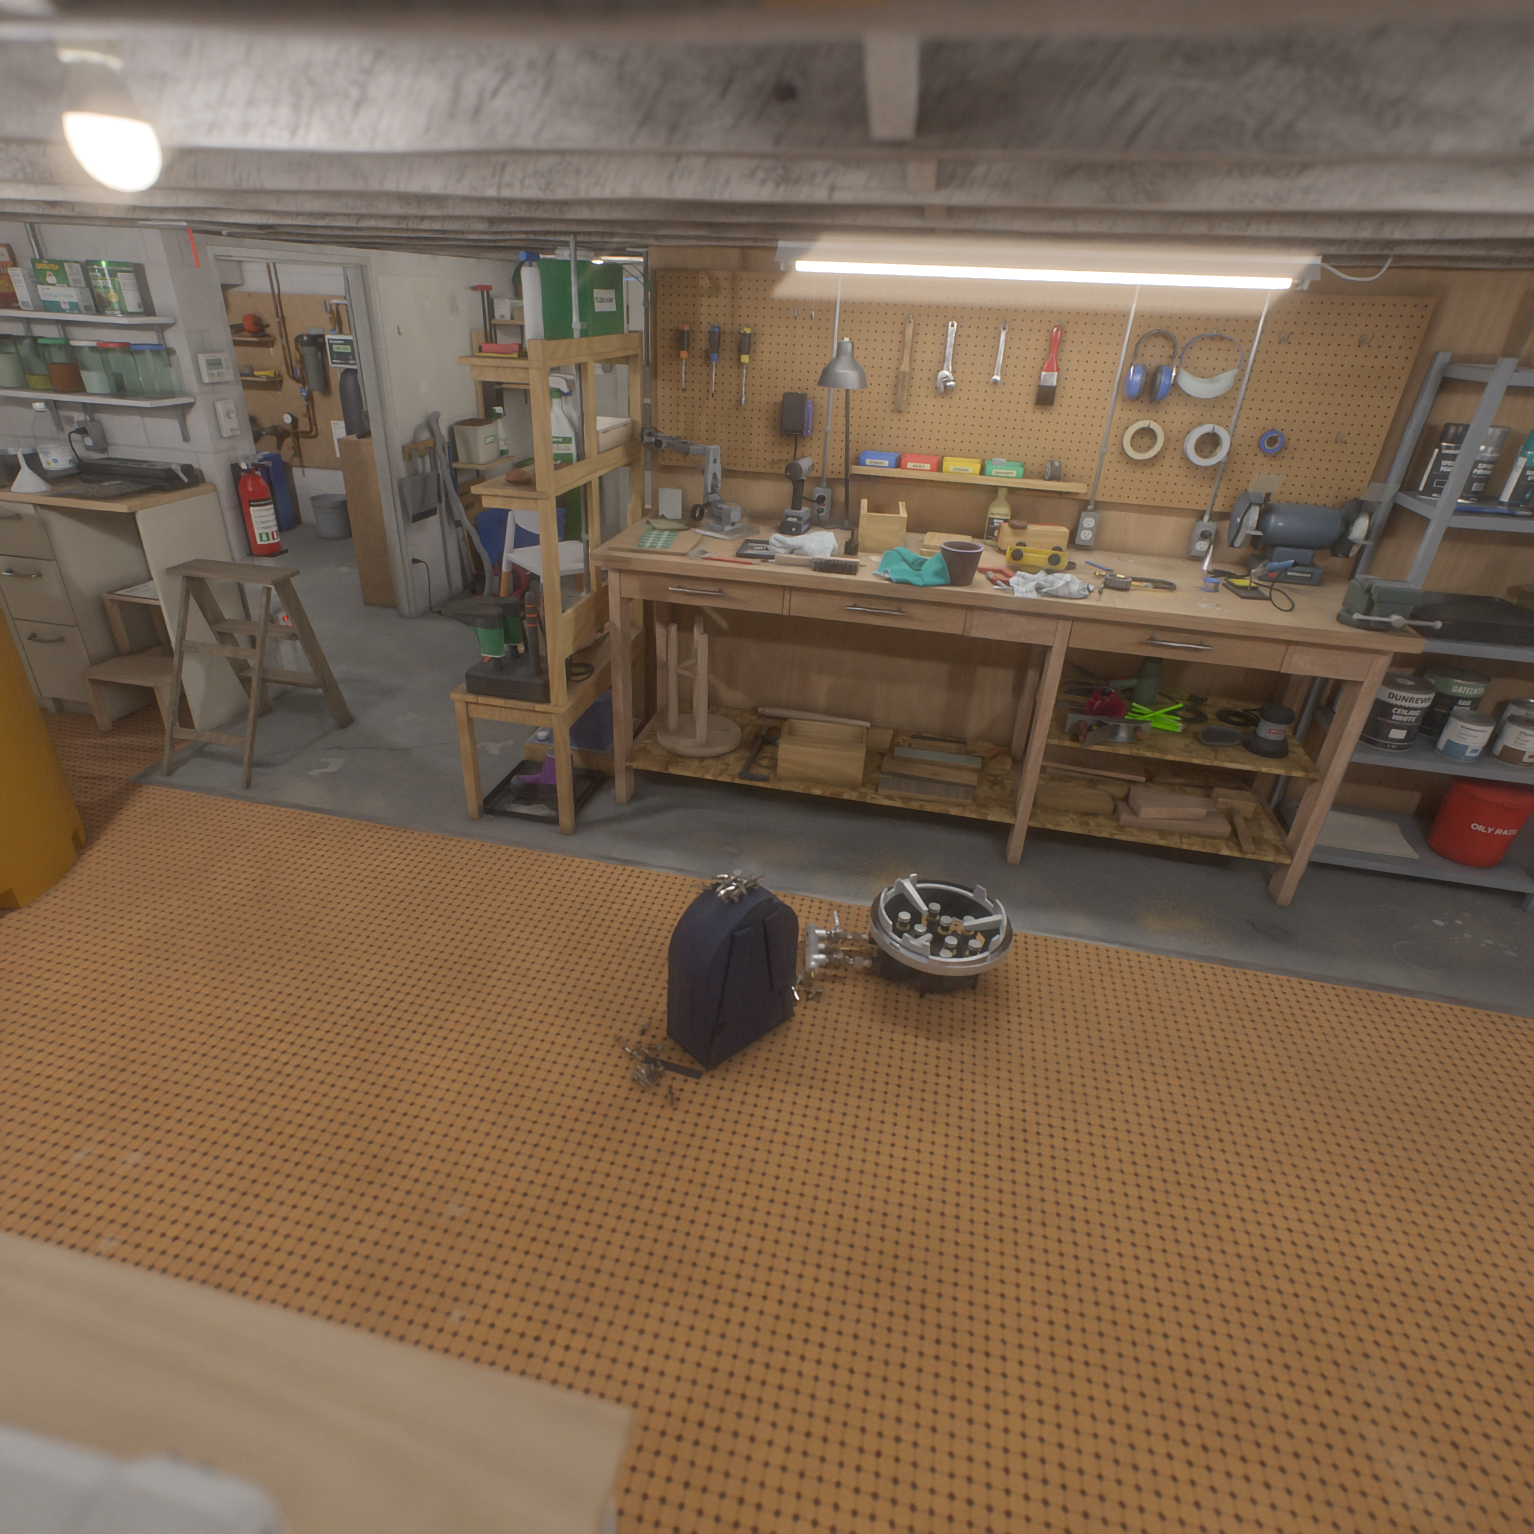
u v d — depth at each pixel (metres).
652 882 2.708
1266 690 2.985
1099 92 0.752
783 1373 1.489
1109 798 2.866
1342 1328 1.594
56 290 2.975
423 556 4.726
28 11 0.493
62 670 3.424
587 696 2.907
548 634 2.609
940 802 2.879
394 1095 1.965
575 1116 1.936
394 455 4.349
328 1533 0.692
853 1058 2.115
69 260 2.946
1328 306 2.449
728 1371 1.488
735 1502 1.329
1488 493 2.588
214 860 2.720
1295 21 0.396
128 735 3.426
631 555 2.621
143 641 3.610
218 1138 1.849
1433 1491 1.387
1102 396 2.674
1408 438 2.539
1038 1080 2.074
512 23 0.445
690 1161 1.847
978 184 1.170
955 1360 1.517
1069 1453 1.403
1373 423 2.549
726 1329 1.549
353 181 1.343
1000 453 2.813
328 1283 1.592
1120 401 2.669
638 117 0.836
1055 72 0.753
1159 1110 2.008
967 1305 1.602
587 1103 1.968
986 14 0.404
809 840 2.958
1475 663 2.802
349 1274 1.608
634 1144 1.878
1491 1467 1.420
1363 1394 1.500
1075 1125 1.963
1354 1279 1.675
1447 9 0.384
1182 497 2.751
